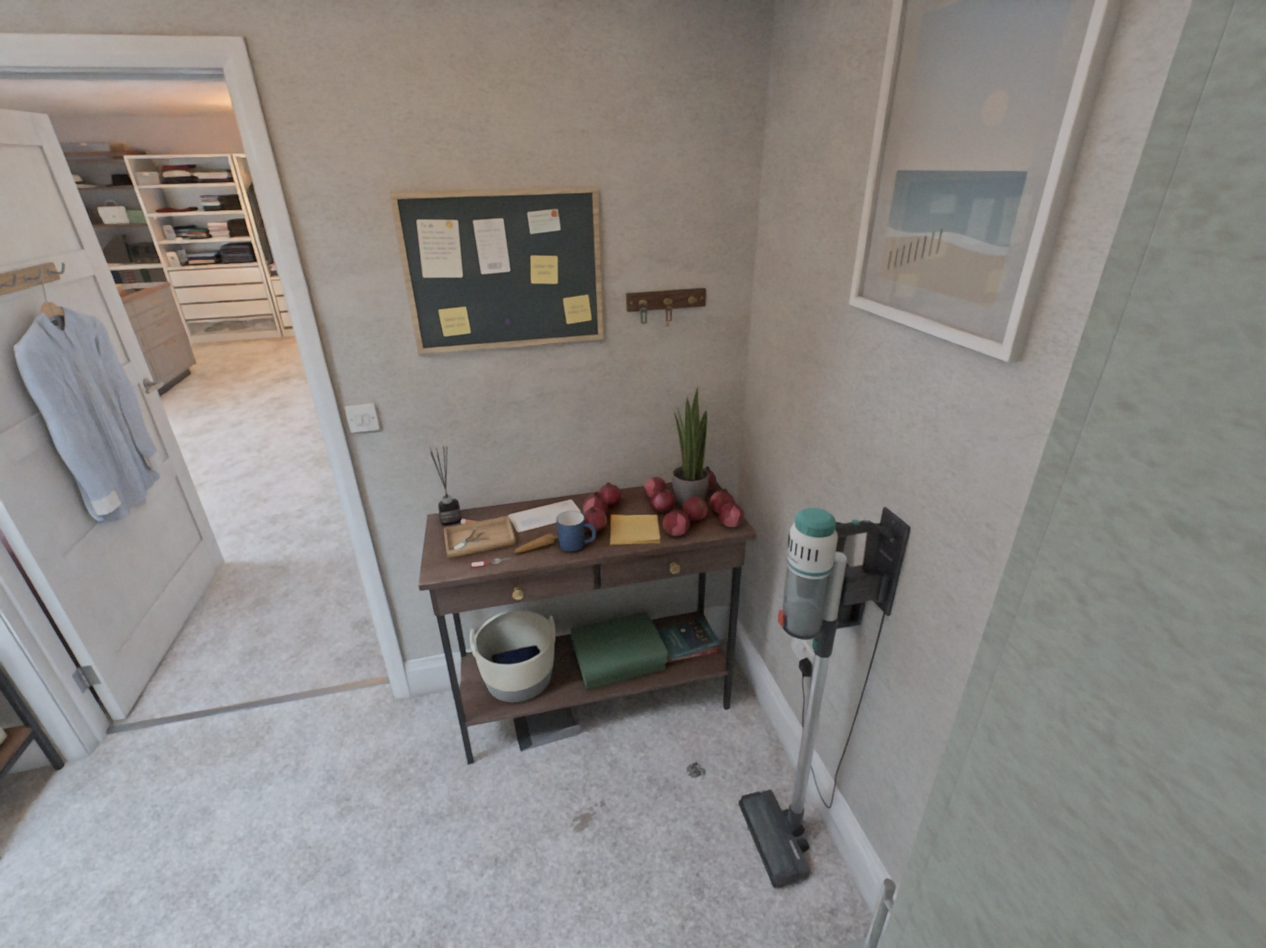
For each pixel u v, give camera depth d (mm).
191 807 1896
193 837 1810
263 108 1412
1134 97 747
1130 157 760
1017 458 984
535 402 1887
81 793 1947
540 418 1914
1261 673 231
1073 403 298
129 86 4315
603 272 1759
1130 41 744
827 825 1785
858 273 1306
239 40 1335
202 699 2285
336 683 2342
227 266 6808
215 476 3962
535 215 1636
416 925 1587
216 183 6475
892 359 1264
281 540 3258
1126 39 749
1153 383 257
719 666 2120
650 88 1578
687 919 1587
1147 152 252
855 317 1374
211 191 6924
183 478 2785
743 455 2124
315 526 3379
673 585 2349
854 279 1321
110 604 2205
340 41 1390
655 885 1663
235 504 3622
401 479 1897
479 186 1587
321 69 1405
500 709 1972
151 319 5298
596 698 2010
